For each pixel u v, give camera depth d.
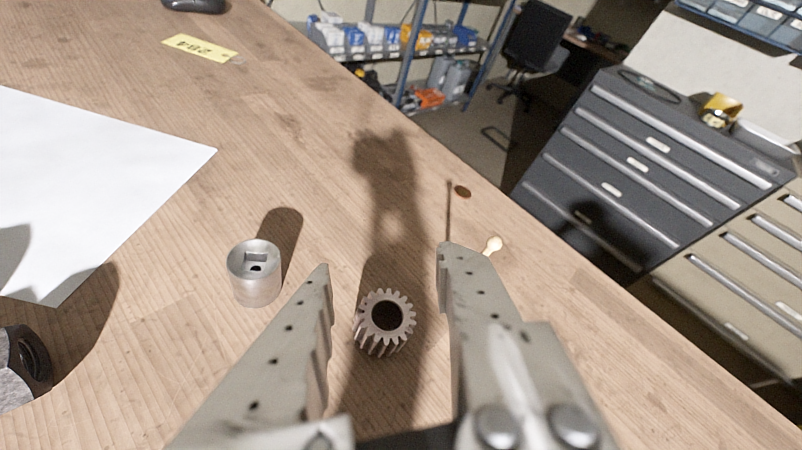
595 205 1.509
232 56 0.534
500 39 3.101
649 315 0.393
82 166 0.311
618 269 1.549
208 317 0.251
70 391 0.199
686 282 1.368
